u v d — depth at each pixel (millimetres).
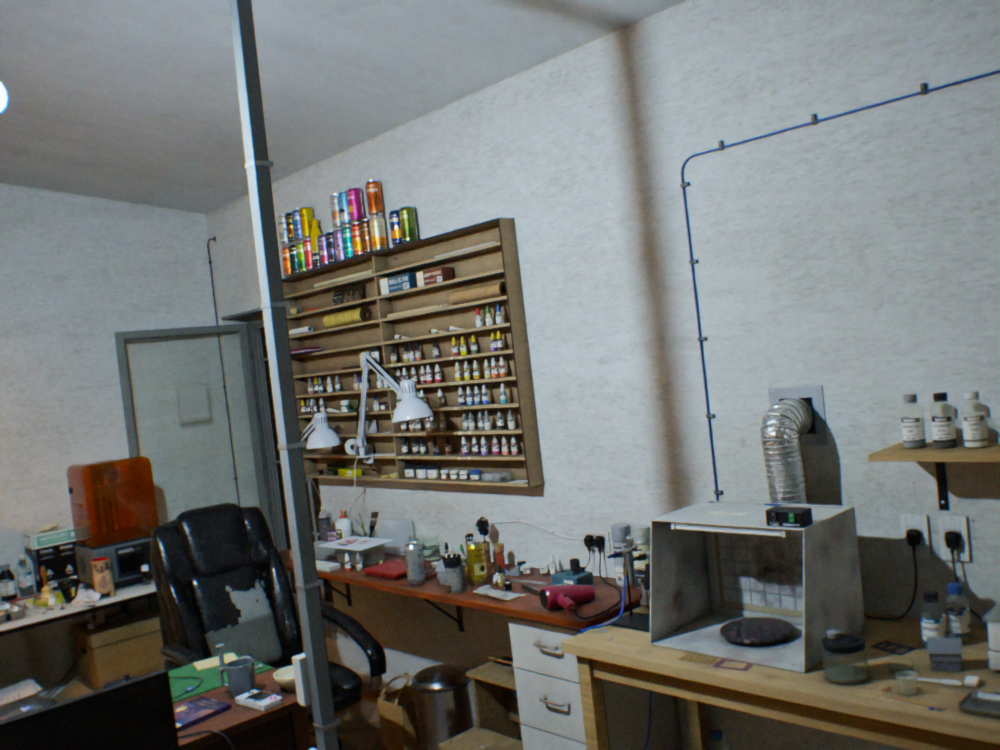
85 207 4638
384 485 4063
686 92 2702
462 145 3458
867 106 2296
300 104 3452
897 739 1836
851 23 2310
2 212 4355
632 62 2836
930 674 1946
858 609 2250
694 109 2688
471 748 3179
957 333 2198
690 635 2399
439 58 3058
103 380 4652
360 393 4121
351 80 3230
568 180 3083
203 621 3474
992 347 2140
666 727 2893
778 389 2574
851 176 2356
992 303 2131
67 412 4517
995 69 2069
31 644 4322
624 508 3045
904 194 2259
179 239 4987
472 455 3520
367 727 4019
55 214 4531
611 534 3004
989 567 2193
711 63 2629
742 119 2574
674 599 2458
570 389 3173
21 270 4403
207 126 3664
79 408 4559
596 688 2468
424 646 3964
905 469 2328
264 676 2645
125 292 4760
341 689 3309
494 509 3531
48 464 4437
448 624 3821
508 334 3368
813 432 2619
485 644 3654
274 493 5209
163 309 4900
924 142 2209
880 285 2329
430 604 3900
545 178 3160
